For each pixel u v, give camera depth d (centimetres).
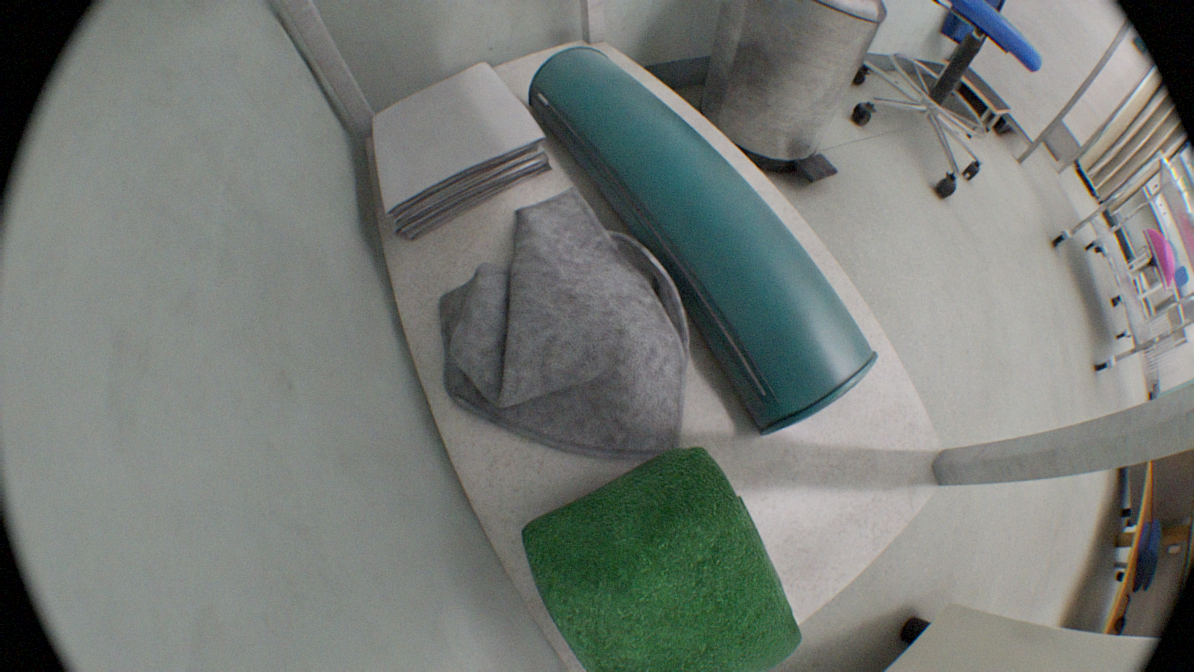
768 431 23.9
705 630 14.3
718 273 24.2
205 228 9.1
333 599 9.5
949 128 55.5
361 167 38.3
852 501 24.3
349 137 36.2
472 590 20.4
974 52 31.2
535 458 26.3
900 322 50.0
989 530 37.2
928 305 50.9
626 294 26.3
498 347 24.7
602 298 25.8
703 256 24.7
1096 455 6.4
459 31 36.7
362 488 15.9
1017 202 63.3
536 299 25.3
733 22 36.8
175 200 6.9
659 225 26.7
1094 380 42.5
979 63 62.0
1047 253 57.2
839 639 35.7
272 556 7.9
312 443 13.6
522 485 25.7
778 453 25.8
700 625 14.5
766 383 23.0
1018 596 30.2
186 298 7.6
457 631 15.8
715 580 15.3
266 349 12.5
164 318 6.2
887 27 58.5
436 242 32.2
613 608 15.0
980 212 59.5
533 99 34.9
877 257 53.8
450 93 33.8
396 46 33.5
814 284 22.3
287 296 15.7
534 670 19.8
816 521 24.1
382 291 32.0
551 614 15.2
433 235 32.4
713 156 26.1
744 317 23.4
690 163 25.4
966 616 23.6
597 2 36.1
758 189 33.3
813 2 25.7
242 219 12.3
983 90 56.1
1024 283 53.0
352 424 18.0
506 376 22.3
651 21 48.4
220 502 6.7
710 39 56.4
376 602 11.8
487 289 25.4
